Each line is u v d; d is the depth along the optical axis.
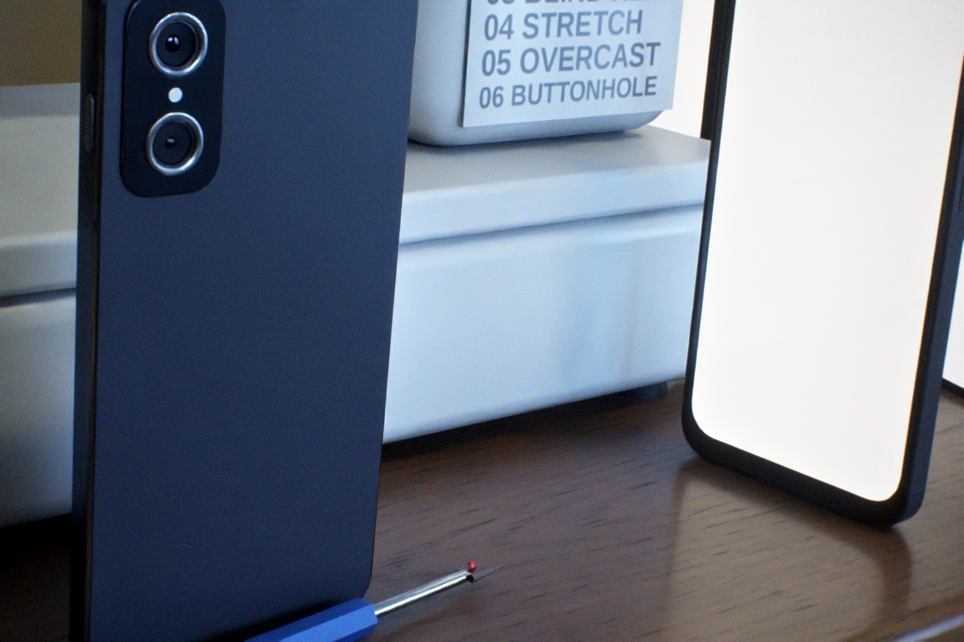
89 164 0.314
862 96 0.438
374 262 0.360
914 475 0.445
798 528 0.453
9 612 0.379
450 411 0.479
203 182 0.326
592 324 0.505
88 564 0.338
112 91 0.309
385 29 0.343
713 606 0.405
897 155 0.433
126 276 0.323
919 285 0.434
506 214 0.472
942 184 0.425
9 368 0.389
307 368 0.357
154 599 0.350
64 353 0.397
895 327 0.441
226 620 0.364
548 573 0.416
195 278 0.333
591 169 0.495
